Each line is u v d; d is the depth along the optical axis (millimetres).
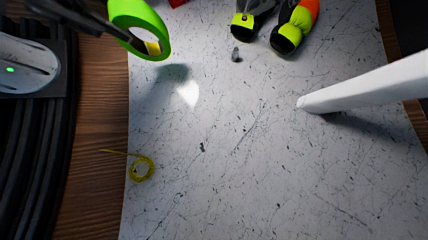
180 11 426
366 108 384
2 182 315
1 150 341
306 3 350
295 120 375
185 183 341
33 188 313
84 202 335
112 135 361
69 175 345
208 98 381
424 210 347
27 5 176
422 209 347
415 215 345
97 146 356
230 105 379
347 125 375
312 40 417
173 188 339
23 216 305
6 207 309
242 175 347
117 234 326
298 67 402
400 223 341
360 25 425
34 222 303
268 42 415
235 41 413
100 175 345
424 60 181
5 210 309
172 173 344
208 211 332
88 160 350
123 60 398
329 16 430
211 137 362
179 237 322
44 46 353
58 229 328
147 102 375
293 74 398
